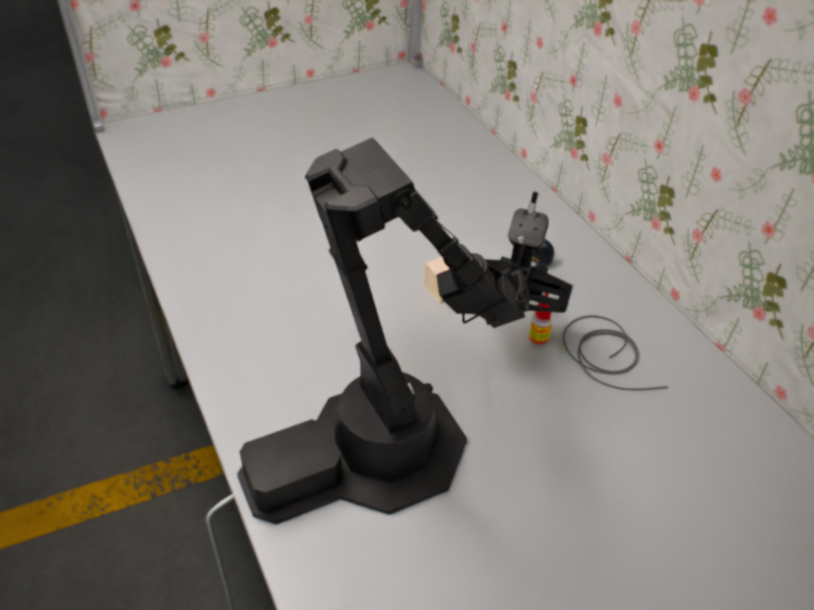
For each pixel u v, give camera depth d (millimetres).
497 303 968
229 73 1733
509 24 1511
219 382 1158
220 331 1234
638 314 1288
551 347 1228
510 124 1612
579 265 1375
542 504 1022
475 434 1102
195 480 1961
